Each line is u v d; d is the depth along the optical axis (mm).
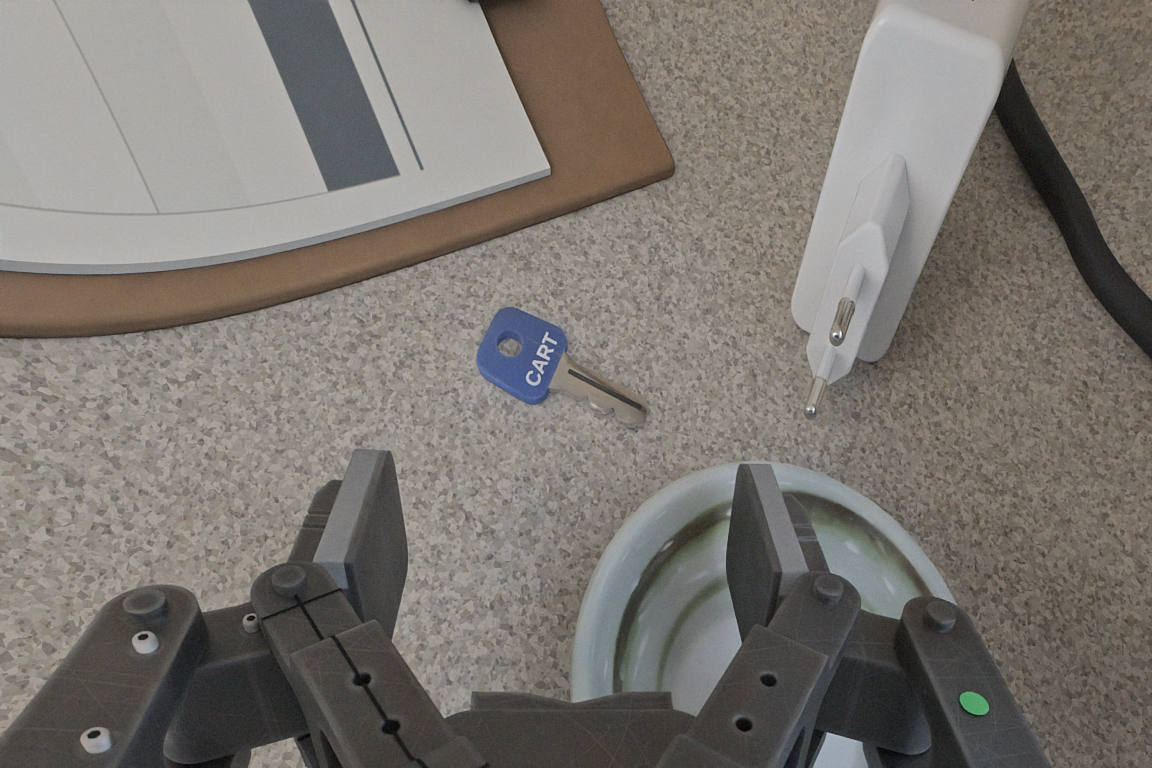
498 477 191
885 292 199
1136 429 219
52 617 166
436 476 189
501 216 212
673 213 226
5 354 184
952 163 174
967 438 212
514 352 204
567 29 237
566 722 101
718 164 235
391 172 210
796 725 96
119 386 185
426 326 203
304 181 204
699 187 231
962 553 200
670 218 226
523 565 184
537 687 174
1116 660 194
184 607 108
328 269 199
